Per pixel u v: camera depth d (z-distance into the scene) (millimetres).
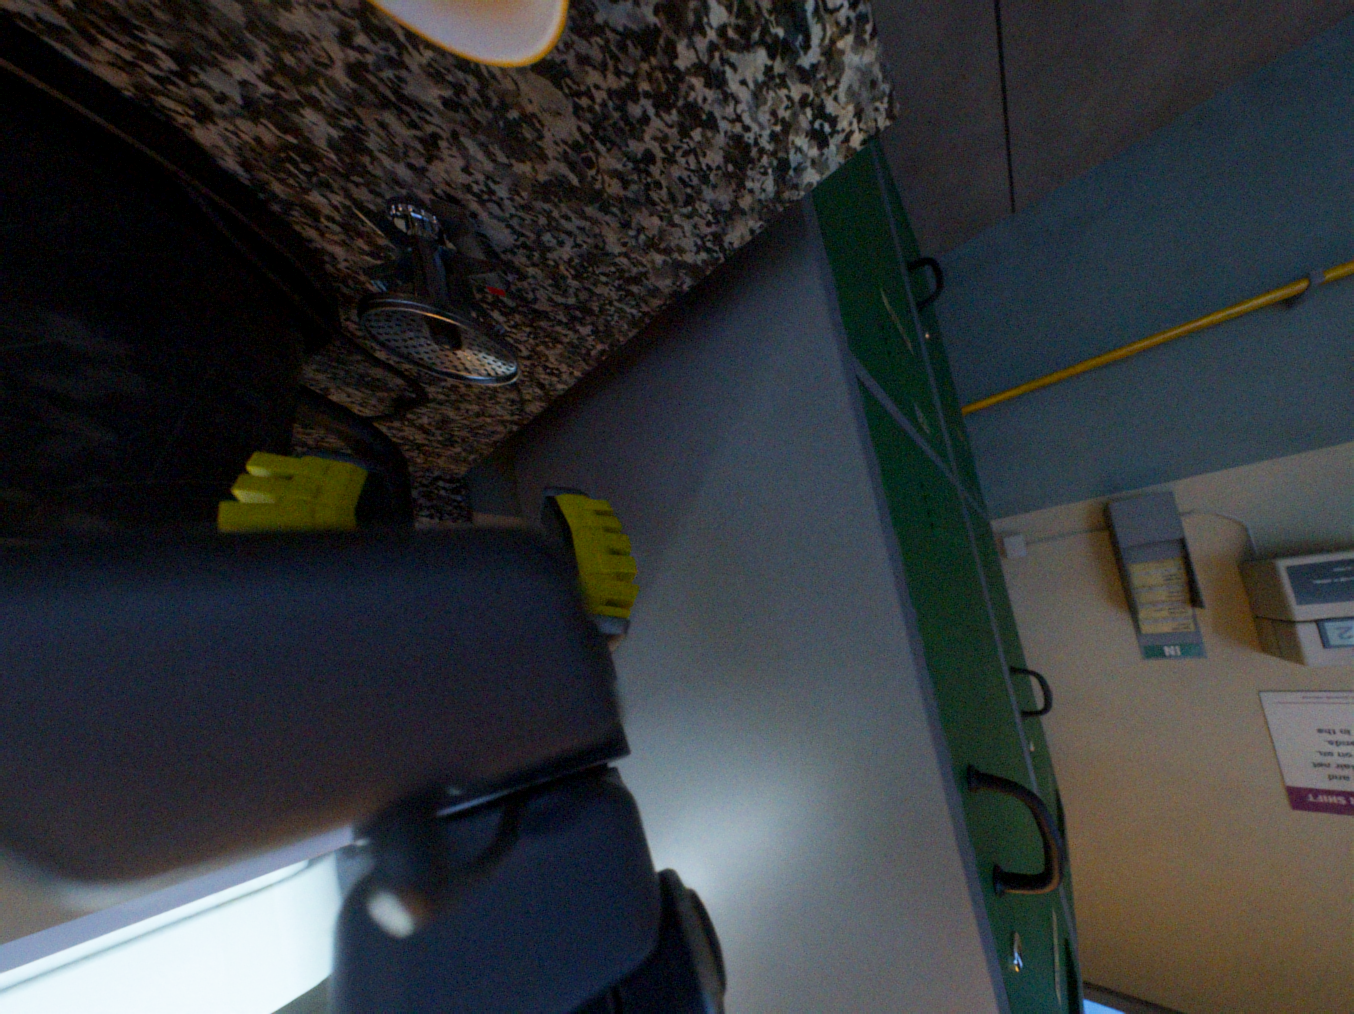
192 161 133
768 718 245
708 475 256
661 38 124
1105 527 760
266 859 288
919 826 198
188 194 136
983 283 838
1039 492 813
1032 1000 240
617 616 115
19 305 106
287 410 169
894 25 518
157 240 129
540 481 371
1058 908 413
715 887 284
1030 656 845
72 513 111
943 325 886
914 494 274
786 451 223
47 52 110
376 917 56
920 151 667
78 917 217
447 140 142
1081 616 791
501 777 59
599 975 62
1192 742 717
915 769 197
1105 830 798
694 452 261
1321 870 646
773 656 239
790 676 234
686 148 153
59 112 117
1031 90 604
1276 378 630
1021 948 232
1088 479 768
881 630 201
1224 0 534
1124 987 801
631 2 116
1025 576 838
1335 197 586
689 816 293
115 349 120
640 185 164
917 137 646
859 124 153
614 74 131
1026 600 841
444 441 335
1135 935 785
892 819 206
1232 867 702
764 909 260
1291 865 663
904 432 291
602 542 128
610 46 125
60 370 111
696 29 123
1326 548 616
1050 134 667
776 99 142
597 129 144
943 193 741
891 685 200
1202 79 618
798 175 168
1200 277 666
